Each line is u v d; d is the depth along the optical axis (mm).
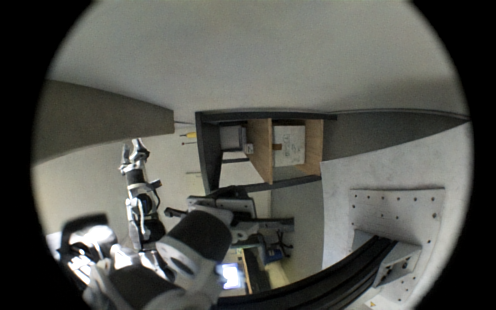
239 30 90
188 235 80
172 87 220
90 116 90
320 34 86
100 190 797
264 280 1648
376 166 177
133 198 245
